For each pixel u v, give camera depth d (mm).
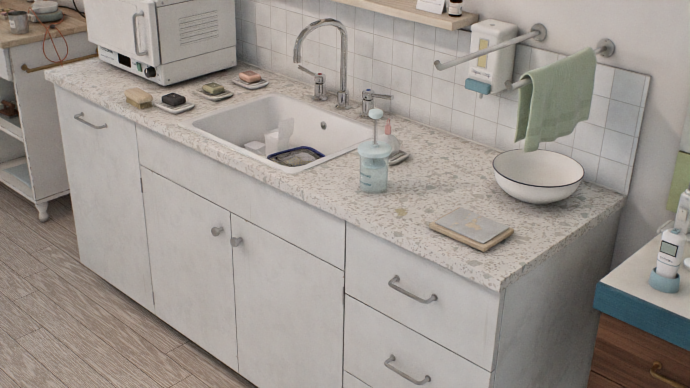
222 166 2271
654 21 1847
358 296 2041
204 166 2333
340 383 2213
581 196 2012
